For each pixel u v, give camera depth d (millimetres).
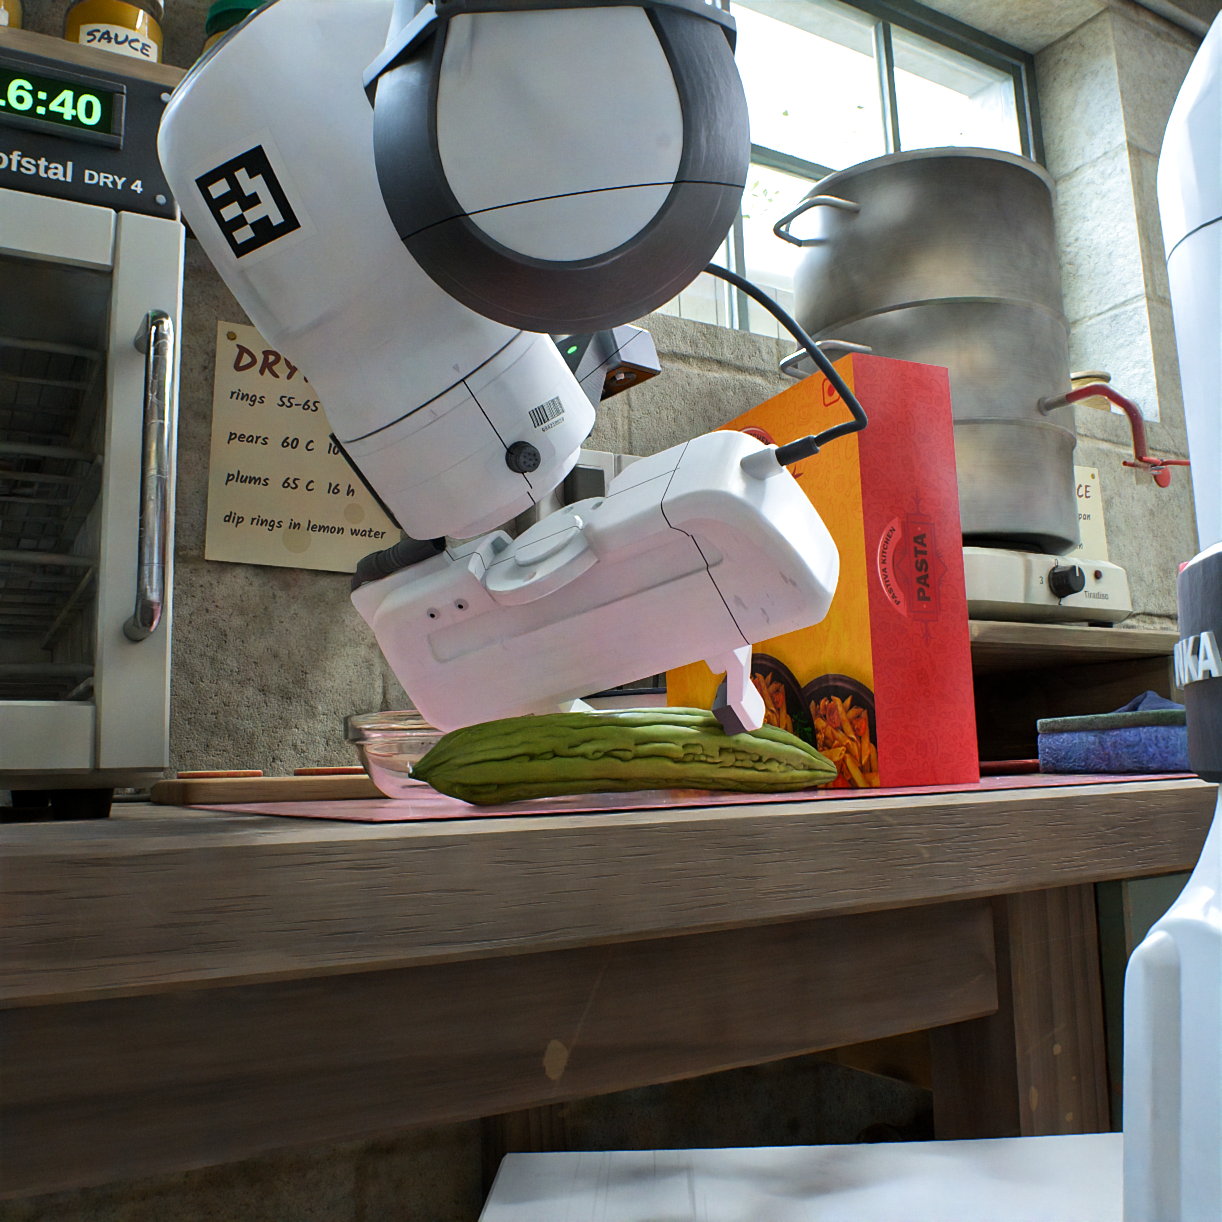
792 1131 1166
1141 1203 156
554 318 316
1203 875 161
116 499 455
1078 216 1820
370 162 367
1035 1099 490
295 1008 347
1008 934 501
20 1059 307
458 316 391
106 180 476
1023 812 454
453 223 291
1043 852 457
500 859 336
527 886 340
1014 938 500
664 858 365
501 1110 378
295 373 1002
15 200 450
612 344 522
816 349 399
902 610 551
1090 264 1797
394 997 363
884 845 414
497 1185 303
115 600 450
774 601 428
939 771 547
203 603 940
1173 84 1848
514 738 457
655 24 275
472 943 328
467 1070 372
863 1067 672
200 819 429
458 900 328
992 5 1779
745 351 1280
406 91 282
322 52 360
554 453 411
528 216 285
